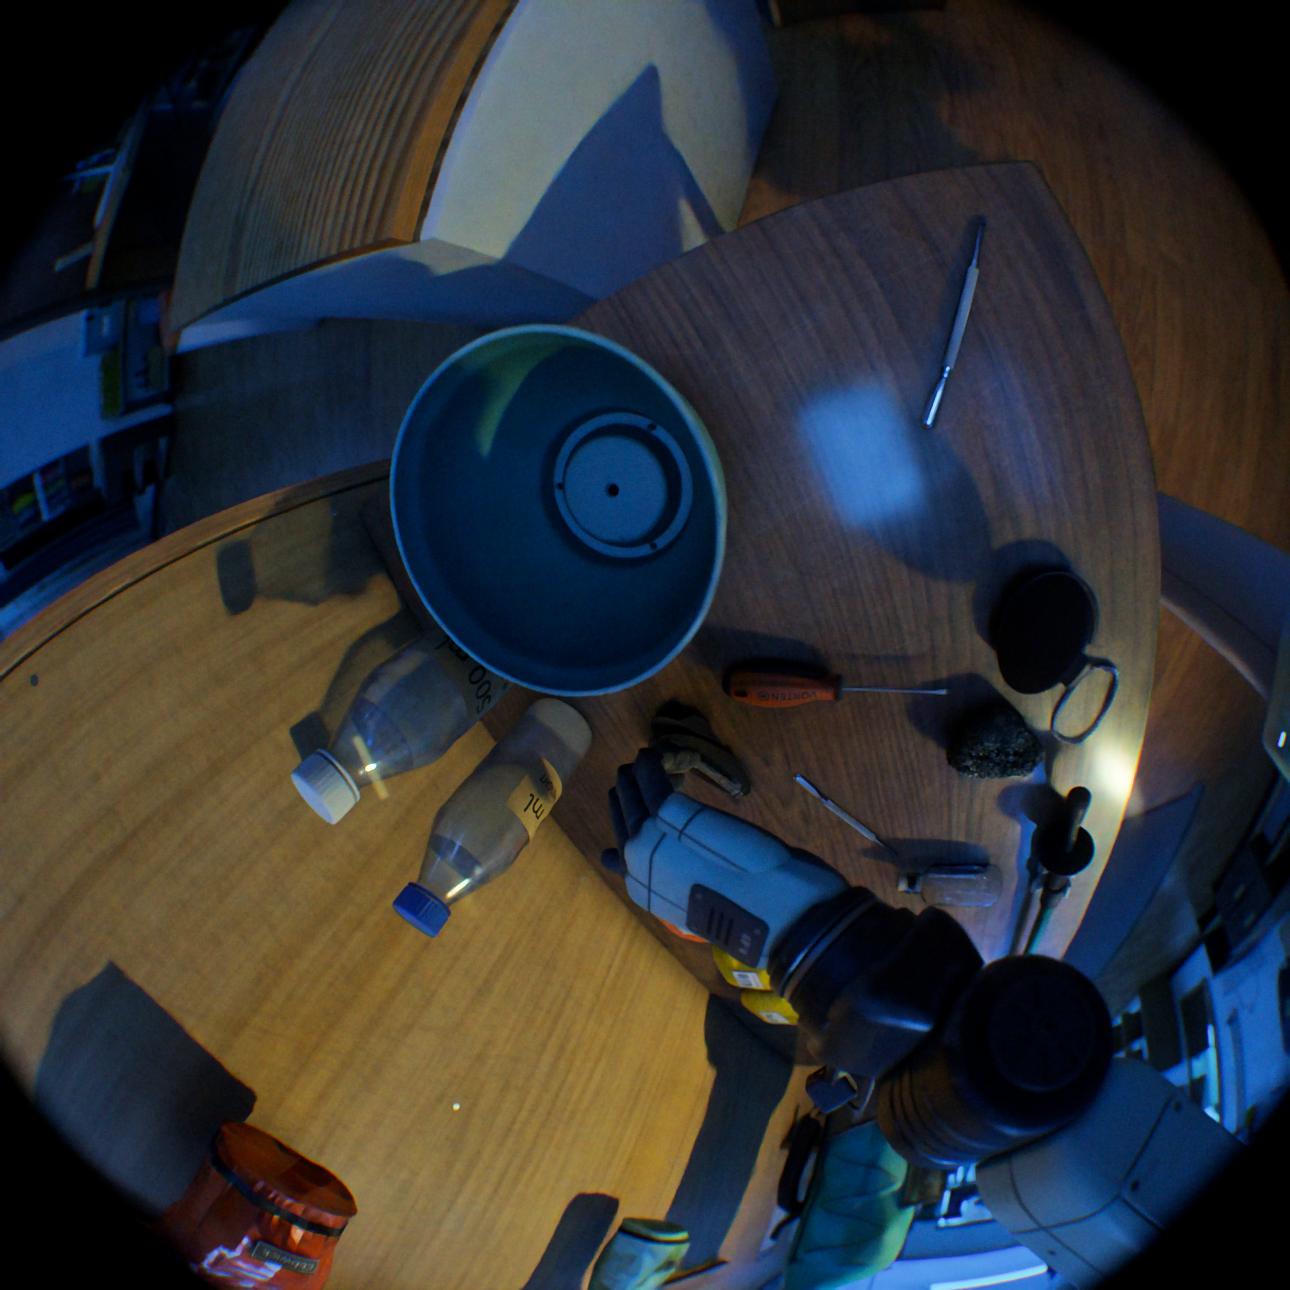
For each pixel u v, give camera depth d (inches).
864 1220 9.03
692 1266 10.73
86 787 4.02
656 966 21.20
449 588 8.60
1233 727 22.53
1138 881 38.22
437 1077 9.38
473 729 16.16
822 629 10.22
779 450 8.51
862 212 5.08
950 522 7.92
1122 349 4.08
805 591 9.91
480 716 9.86
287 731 9.92
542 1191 9.16
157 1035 2.96
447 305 19.51
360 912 10.12
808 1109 35.22
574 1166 11.10
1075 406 5.42
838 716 11.24
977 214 4.06
